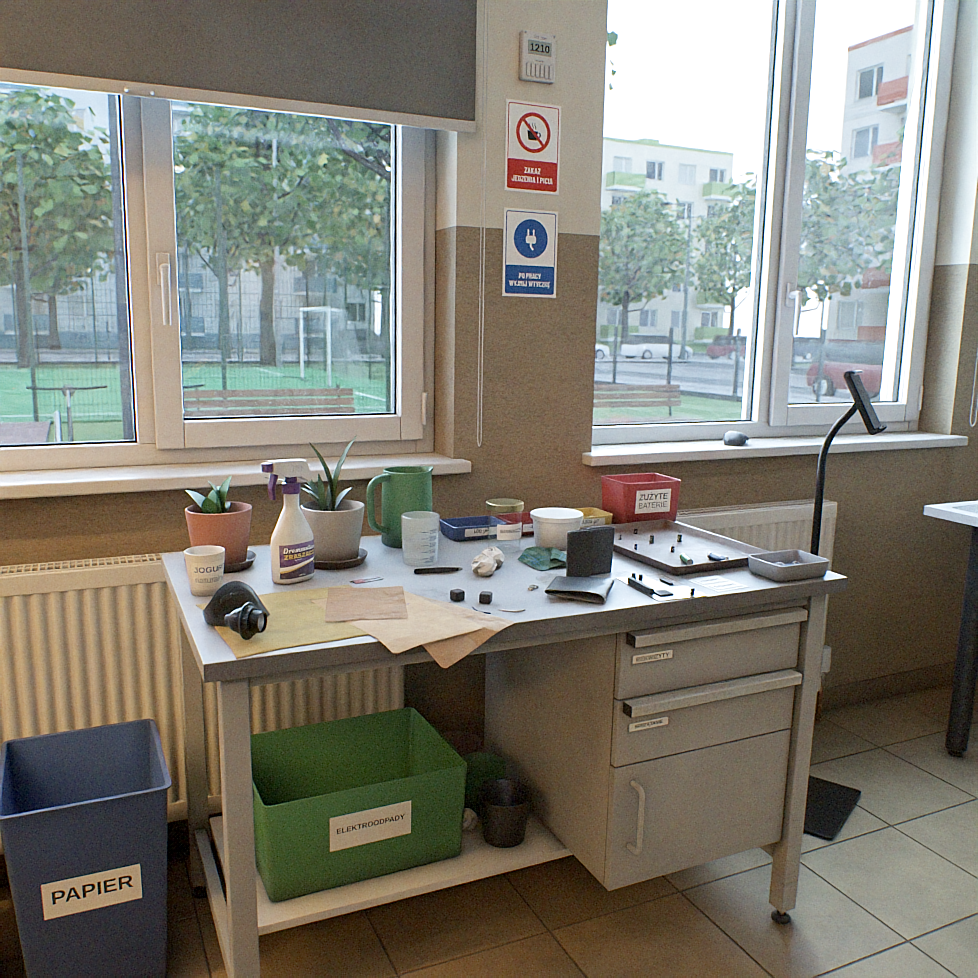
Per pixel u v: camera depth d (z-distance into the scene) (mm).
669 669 1614
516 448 2271
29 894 1485
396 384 2251
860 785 2429
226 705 1264
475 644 1346
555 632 1445
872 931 1827
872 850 2119
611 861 1637
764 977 1692
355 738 1937
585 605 1504
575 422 2330
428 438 2300
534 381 2259
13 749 1705
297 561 1596
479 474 2240
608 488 2139
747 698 1708
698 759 1683
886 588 2940
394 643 1308
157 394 1986
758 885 1980
